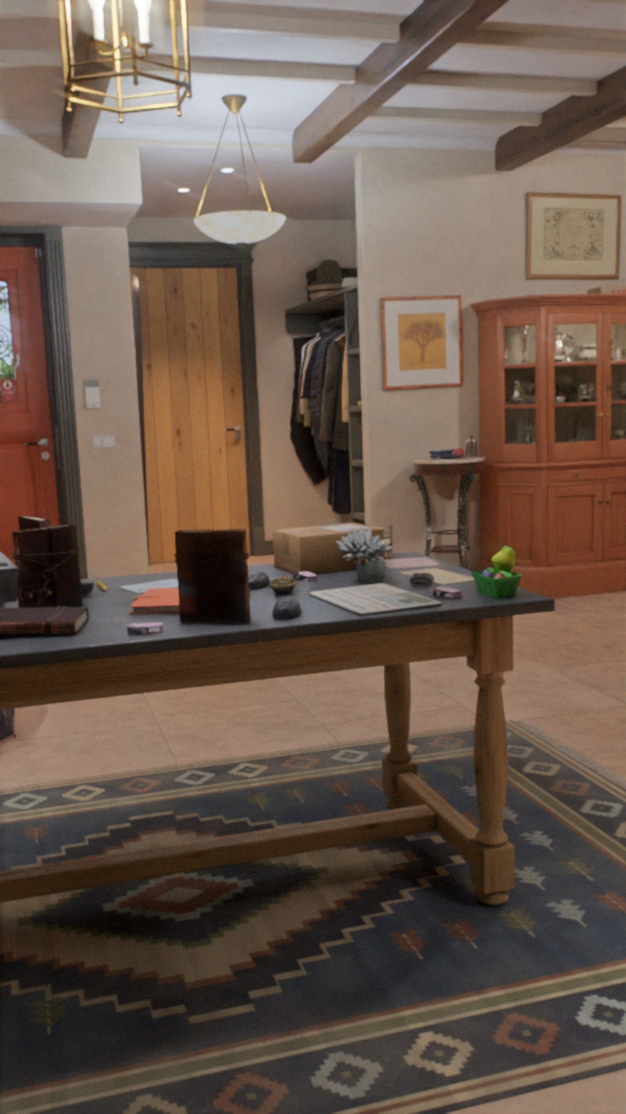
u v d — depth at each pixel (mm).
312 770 3476
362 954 2310
